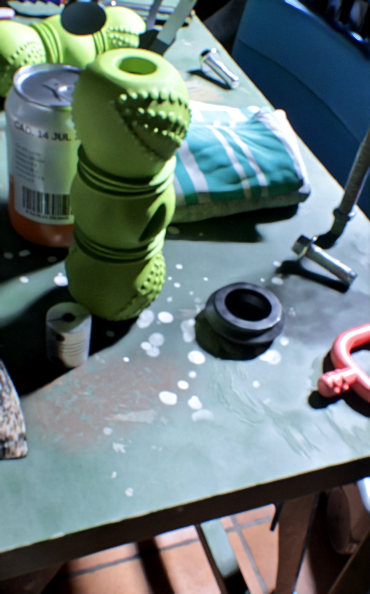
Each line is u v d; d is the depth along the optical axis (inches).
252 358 17.66
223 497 15.03
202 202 20.83
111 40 25.78
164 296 18.86
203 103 27.16
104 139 13.93
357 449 16.07
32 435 15.07
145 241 15.99
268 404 16.65
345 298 19.88
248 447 15.66
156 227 15.96
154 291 17.25
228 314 17.69
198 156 21.22
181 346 17.61
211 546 38.07
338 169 29.71
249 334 17.53
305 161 25.10
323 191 23.83
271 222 22.08
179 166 20.98
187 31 31.91
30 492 14.10
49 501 14.01
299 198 22.24
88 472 14.61
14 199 18.50
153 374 16.80
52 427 15.29
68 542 13.96
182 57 29.86
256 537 44.49
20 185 17.99
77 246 16.54
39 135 16.74
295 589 41.20
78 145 17.08
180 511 14.77
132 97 13.48
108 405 15.94
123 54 14.34
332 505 45.05
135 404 16.07
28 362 16.52
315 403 16.89
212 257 20.38
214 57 28.72
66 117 16.63
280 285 19.88
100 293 16.73
